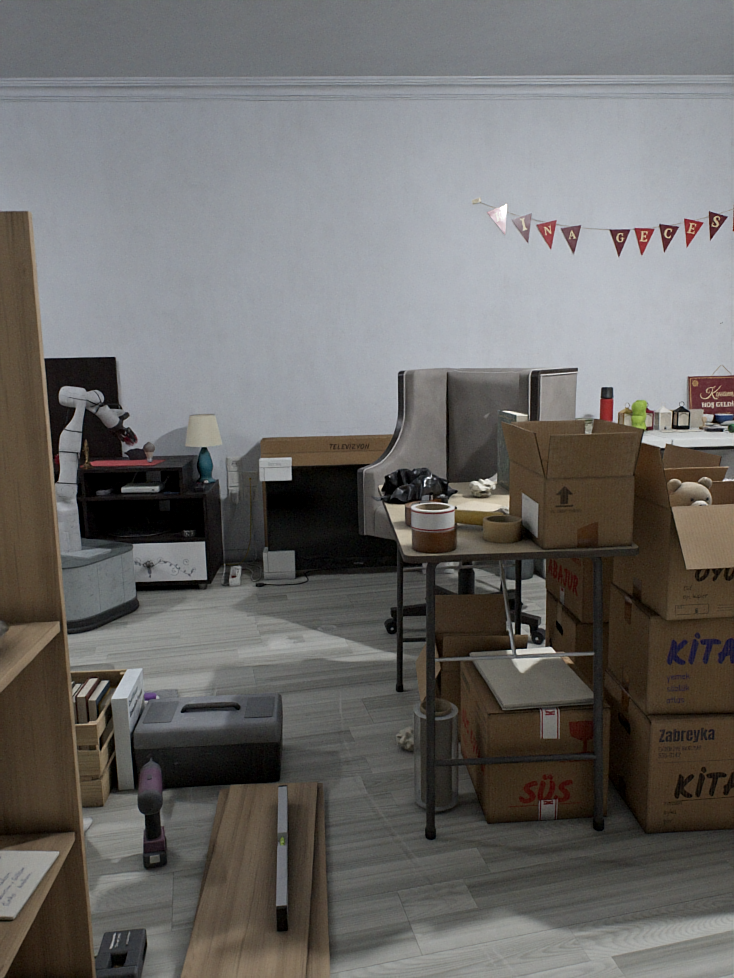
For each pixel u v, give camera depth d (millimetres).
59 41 3427
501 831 1902
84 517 3809
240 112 4036
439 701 2022
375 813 1987
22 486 1233
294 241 4159
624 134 4155
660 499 1775
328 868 1779
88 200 4069
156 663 2990
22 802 1312
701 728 1837
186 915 1639
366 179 4125
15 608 1262
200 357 4235
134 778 2126
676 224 4250
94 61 3667
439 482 2326
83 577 3322
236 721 2121
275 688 2743
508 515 1877
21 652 1124
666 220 4243
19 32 3324
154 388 4250
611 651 2099
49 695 1287
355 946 1543
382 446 4196
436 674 2312
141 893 1709
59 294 4141
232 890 1666
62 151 4022
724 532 1721
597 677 1850
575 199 4199
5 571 1252
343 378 4295
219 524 4240
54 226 4082
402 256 4202
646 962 1488
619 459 1706
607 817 1949
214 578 4114
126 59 3650
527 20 3312
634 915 1611
